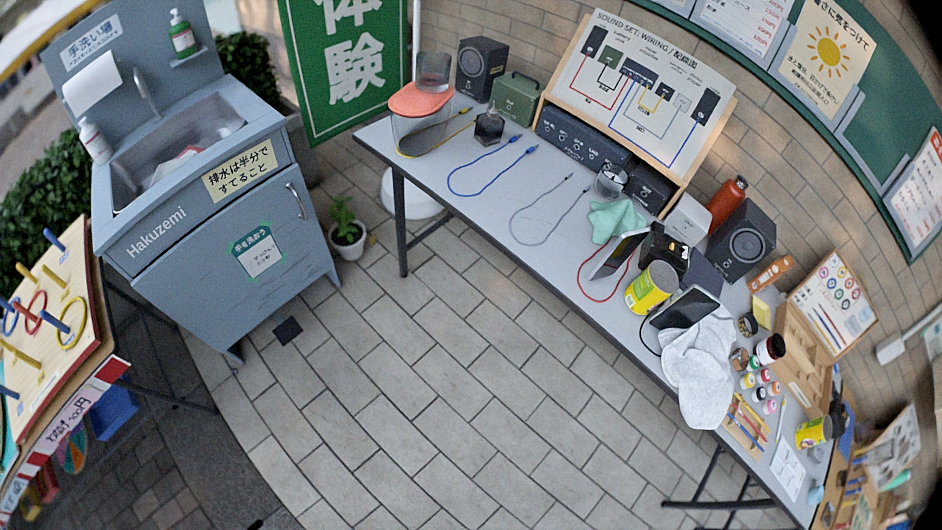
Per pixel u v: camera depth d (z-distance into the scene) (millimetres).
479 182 787
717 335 567
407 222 1602
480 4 922
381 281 1425
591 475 1032
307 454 1030
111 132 614
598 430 1127
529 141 895
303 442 1052
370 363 1236
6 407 283
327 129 1025
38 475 444
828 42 224
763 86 464
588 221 747
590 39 683
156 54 586
